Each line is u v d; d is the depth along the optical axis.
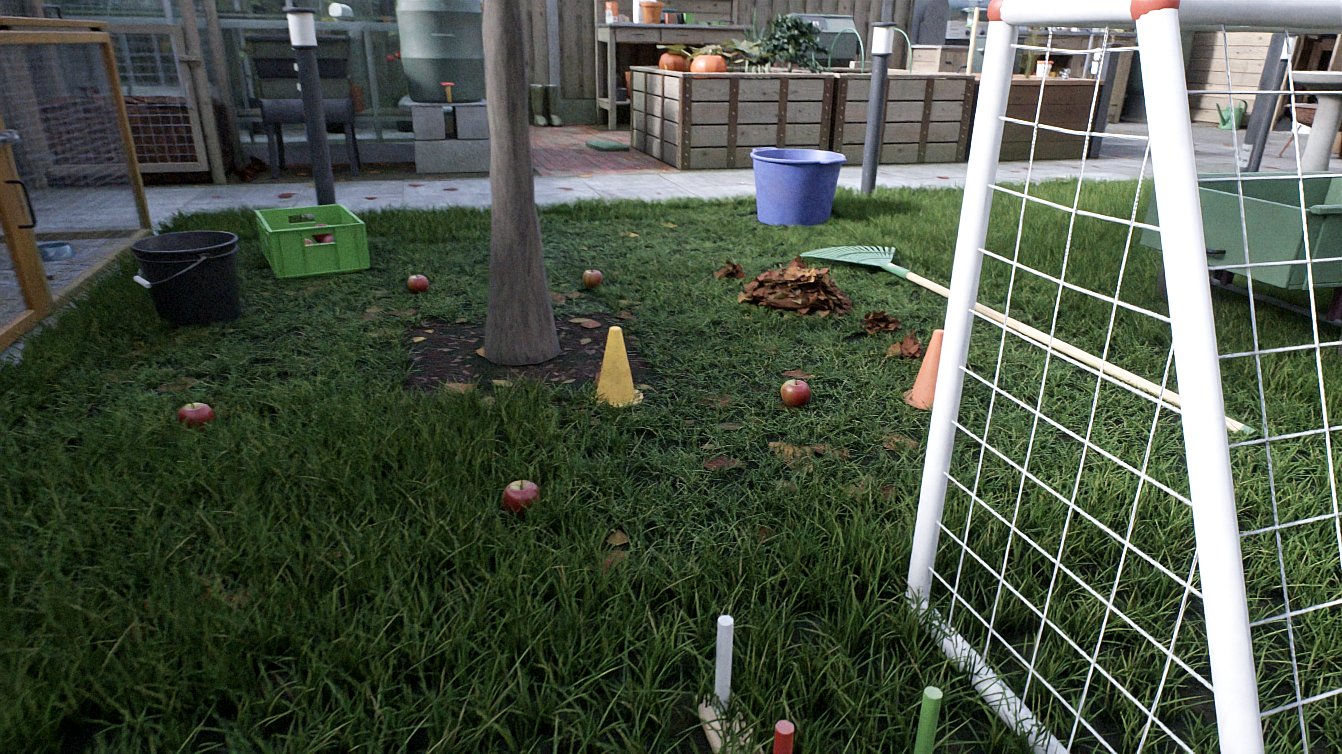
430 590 1.173
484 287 2.680
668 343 2.212
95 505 1.312
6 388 1.844
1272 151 6.764
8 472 1.489
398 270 2.887
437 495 1.372
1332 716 0.984
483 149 5.017
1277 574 1.230
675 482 1.542
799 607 1.207
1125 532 1.327
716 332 2.326
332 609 1.095
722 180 4.903
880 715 0.951
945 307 2.553
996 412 1.823
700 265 2.987
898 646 1.132
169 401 1.776
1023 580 1.237
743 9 8.103
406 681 1.056
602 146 6.115
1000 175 5.273
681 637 1.073
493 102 1.898
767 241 3.358
